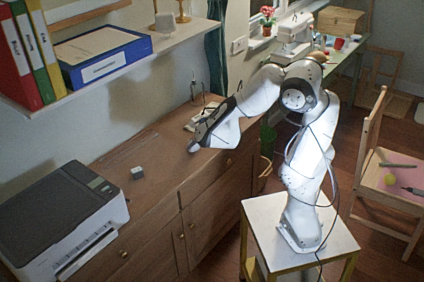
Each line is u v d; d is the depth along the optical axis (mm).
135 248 1429
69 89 1159
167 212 1525
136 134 1802
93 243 1256
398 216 2322
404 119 3215
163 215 1508
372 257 2084
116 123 1697
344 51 2665
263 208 1564
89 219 1174
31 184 1435
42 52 1011
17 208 1201
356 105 3407
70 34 1342
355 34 2823
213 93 2189
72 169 1361
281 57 2477
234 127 1349
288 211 1408
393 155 2126
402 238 1969
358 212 2366
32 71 1011
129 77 1660
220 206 1936
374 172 2015
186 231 1714
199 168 1580
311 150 1174
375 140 2170
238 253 2149
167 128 1835
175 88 1954
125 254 1335
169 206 1521
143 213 1379
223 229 2058
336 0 3391
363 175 2003
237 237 2244
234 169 1894
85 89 1168
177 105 2020
